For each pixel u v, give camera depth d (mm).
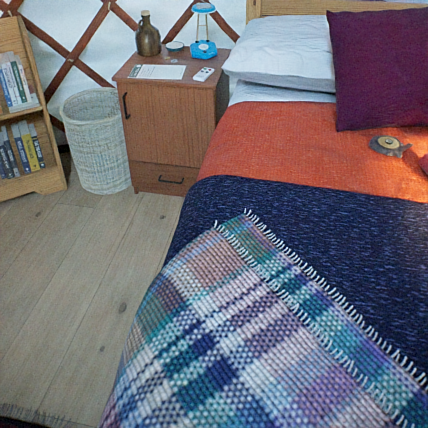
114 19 1967
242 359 701
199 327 748
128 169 1966
